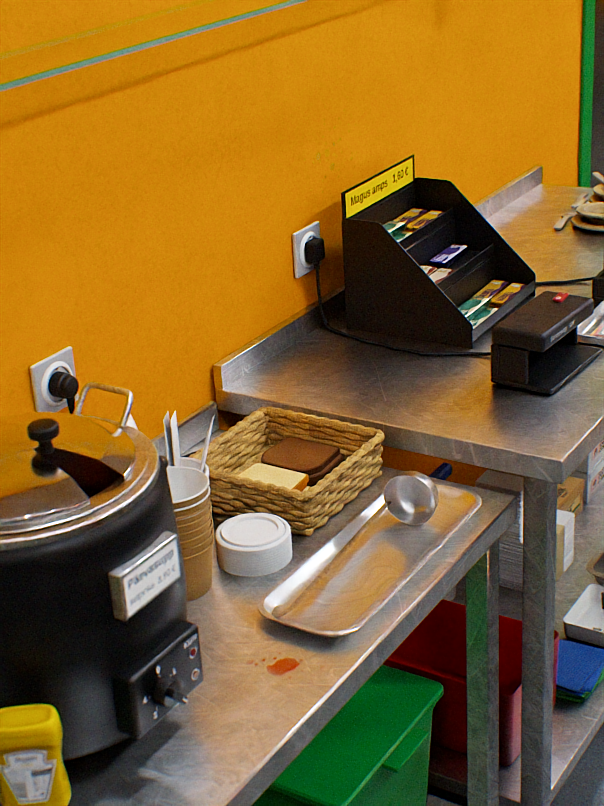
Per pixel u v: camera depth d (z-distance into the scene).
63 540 1.388
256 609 1.787
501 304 2.501
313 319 2.498
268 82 2.280
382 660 1.723
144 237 2.071
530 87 3.201
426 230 2.535
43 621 1.402
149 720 1.489
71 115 1.887
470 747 2.188
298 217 2.434
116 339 2.057
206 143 2.163
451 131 2.890
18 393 1.895
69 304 1.953
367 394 2.236
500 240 2.595
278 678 1.647
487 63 2.981
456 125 2.906
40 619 1.401
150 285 2.105
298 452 2.112
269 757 1.518
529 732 2.243
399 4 2.607
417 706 2.089
